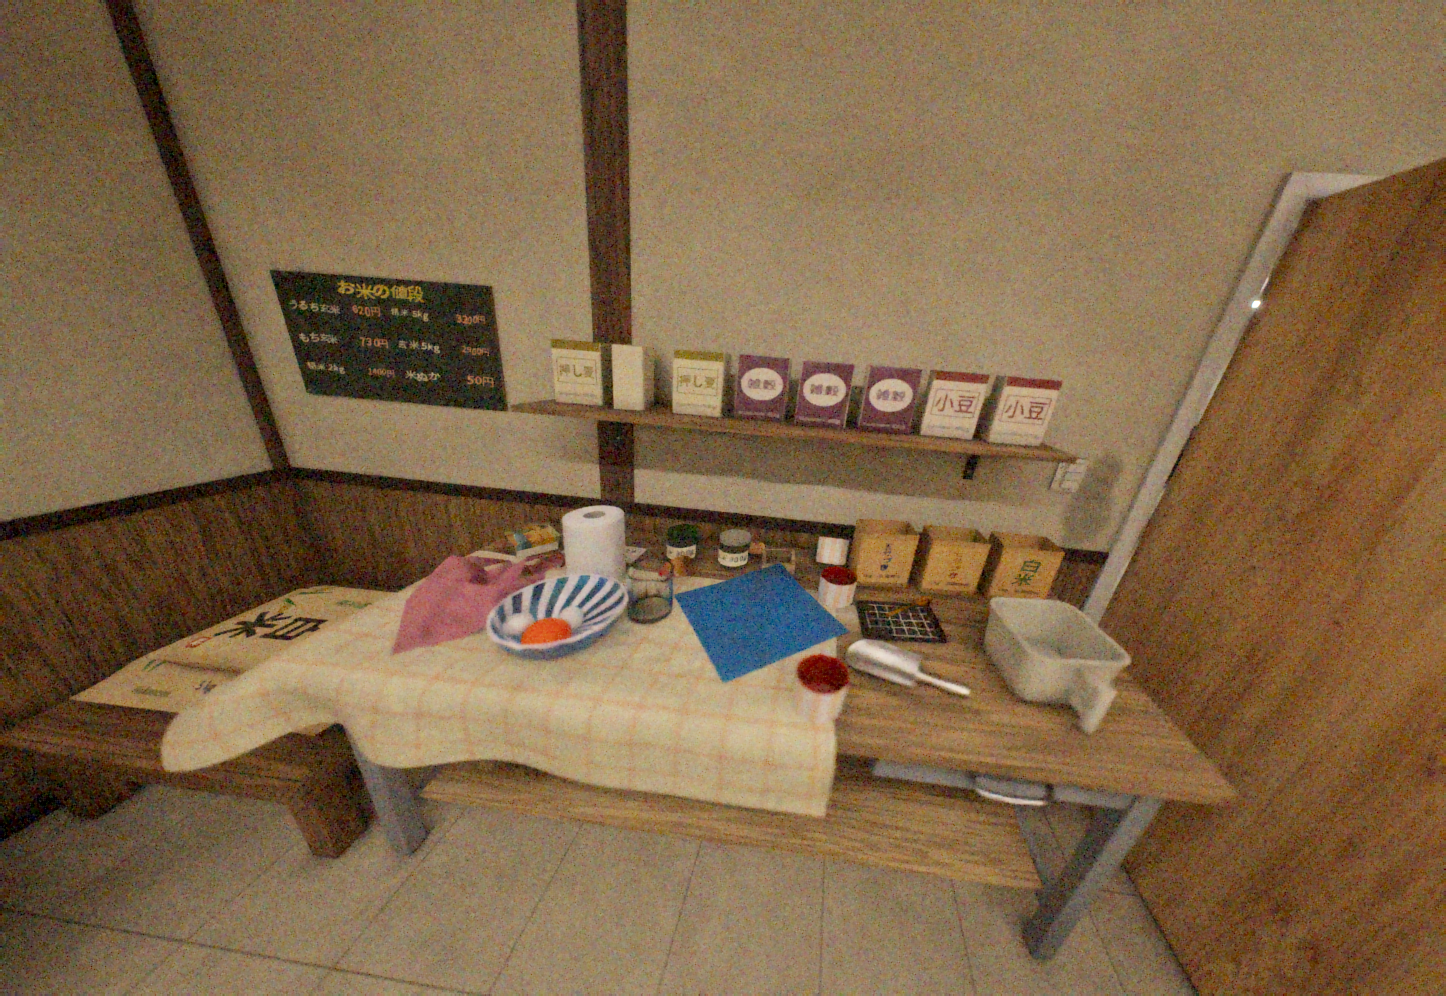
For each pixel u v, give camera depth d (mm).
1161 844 893
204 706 625
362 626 727
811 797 595
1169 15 724
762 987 747
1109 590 1121
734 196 881
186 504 1043
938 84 785
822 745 581
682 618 824
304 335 1072
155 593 1016
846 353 974
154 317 949
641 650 728
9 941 729
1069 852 1000
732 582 964
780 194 872
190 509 1051
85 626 924
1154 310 886
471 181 916
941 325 935
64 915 765
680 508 1156
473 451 1158
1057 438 1001
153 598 1014
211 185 968
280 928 771
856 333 957
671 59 808
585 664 686
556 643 630
